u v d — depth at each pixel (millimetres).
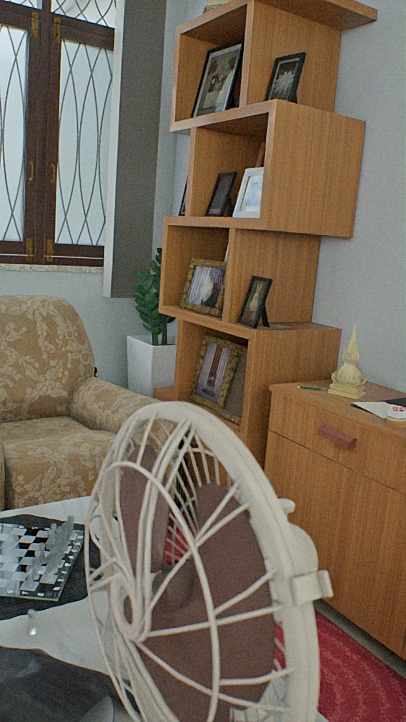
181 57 2486
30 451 2096
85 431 2425
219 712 609
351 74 2268
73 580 1222
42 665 876
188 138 3264
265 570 525
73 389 2739
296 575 495
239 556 558
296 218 2128
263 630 525
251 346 2163
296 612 484
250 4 2064
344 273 2359
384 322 2205
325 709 1515
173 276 2690
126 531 772
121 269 3226
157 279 3065
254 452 2258
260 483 530
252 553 541
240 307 2297
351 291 2333
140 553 589
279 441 2055
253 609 537
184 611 622
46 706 821
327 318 2450
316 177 2137
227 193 2360
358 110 2250
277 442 2064
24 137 2981
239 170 2550
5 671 870
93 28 3032
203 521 618
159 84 3111
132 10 2956
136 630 598
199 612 606
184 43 2479
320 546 1908
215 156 2473
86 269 3216
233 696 554
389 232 2163
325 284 2450
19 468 1997
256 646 532
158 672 702
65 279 3196
